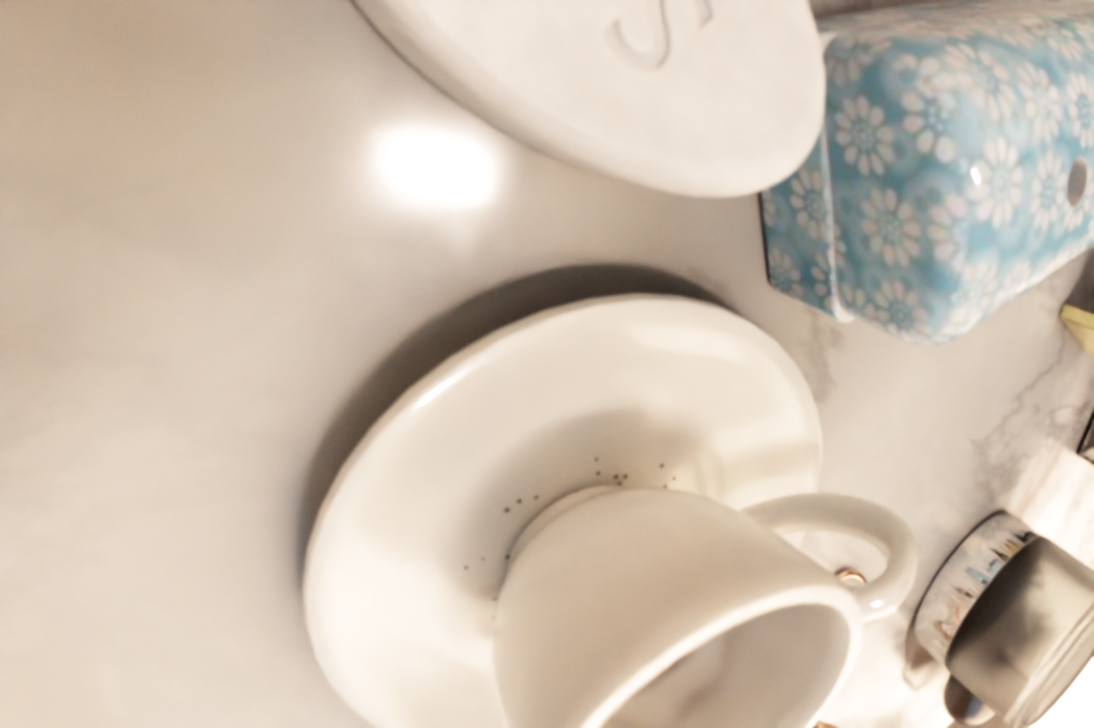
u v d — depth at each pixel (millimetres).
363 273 110
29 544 102
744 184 90
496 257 119
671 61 85
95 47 79
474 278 118
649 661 84
